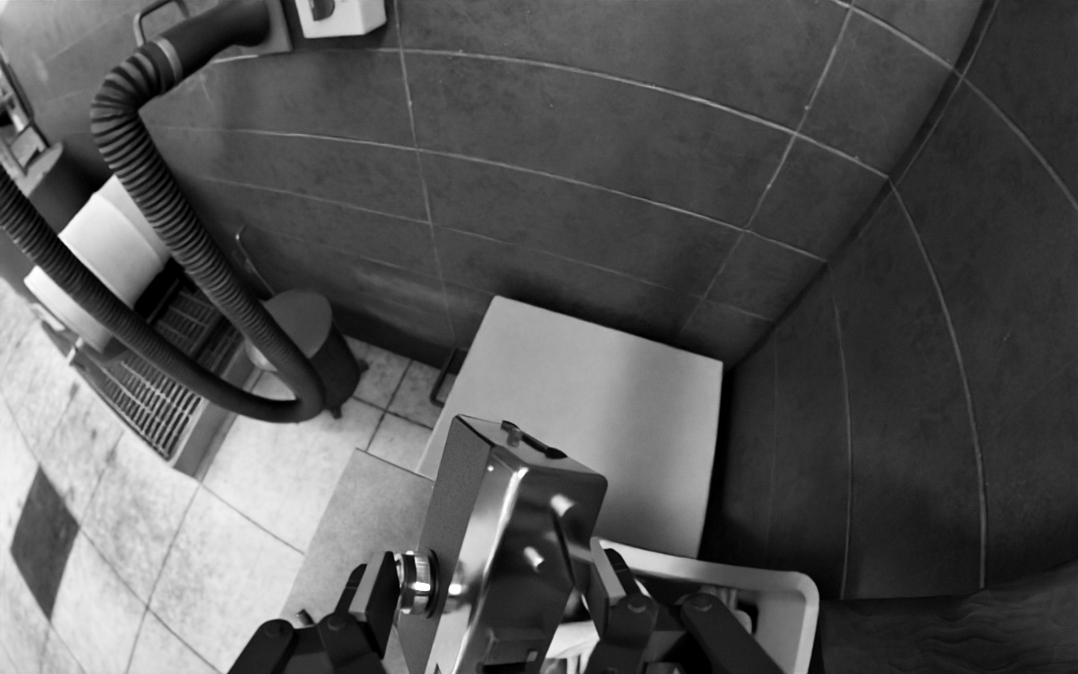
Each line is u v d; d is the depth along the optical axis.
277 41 0.540
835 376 0.482
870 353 0.411
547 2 0.425
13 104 0.813
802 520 0.444
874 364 0.397
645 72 0.464
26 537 0.862
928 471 0.255
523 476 0.113
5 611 0.567
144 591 0.928
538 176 0.671
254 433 1.346
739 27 0.367
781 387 0.642
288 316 1.132
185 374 0.863
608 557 0.128
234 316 0.697
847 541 0.337
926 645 0.080
